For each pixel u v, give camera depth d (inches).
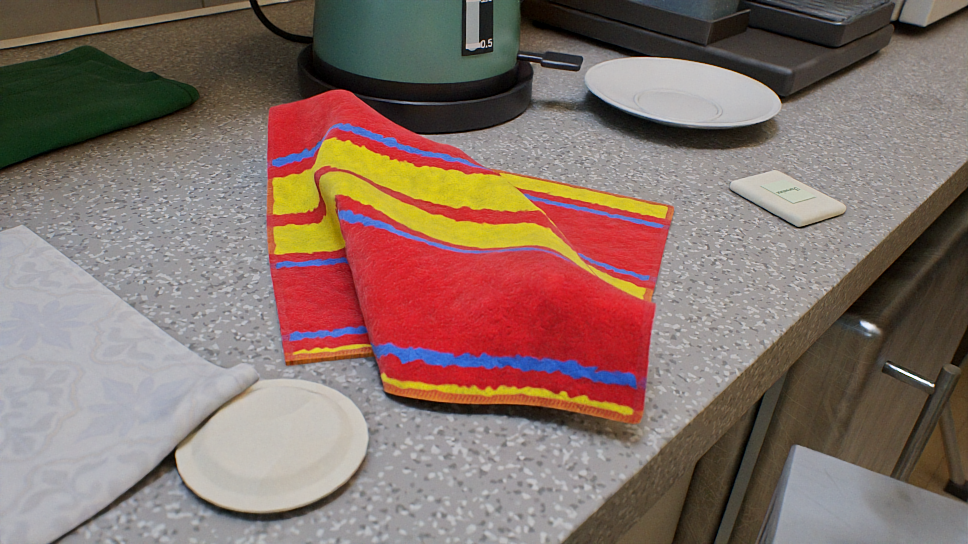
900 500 12.33
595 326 12.33
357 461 11.69
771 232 19.06
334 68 22.77
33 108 21.16
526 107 24.52
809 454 13.04
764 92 25.24
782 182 20.71
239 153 20.58
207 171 19.60
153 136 21.07
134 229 17.10
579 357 12.47
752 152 23.07
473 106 22.45
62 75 23.27
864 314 21.04
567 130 23.46
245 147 20.91
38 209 17.51
